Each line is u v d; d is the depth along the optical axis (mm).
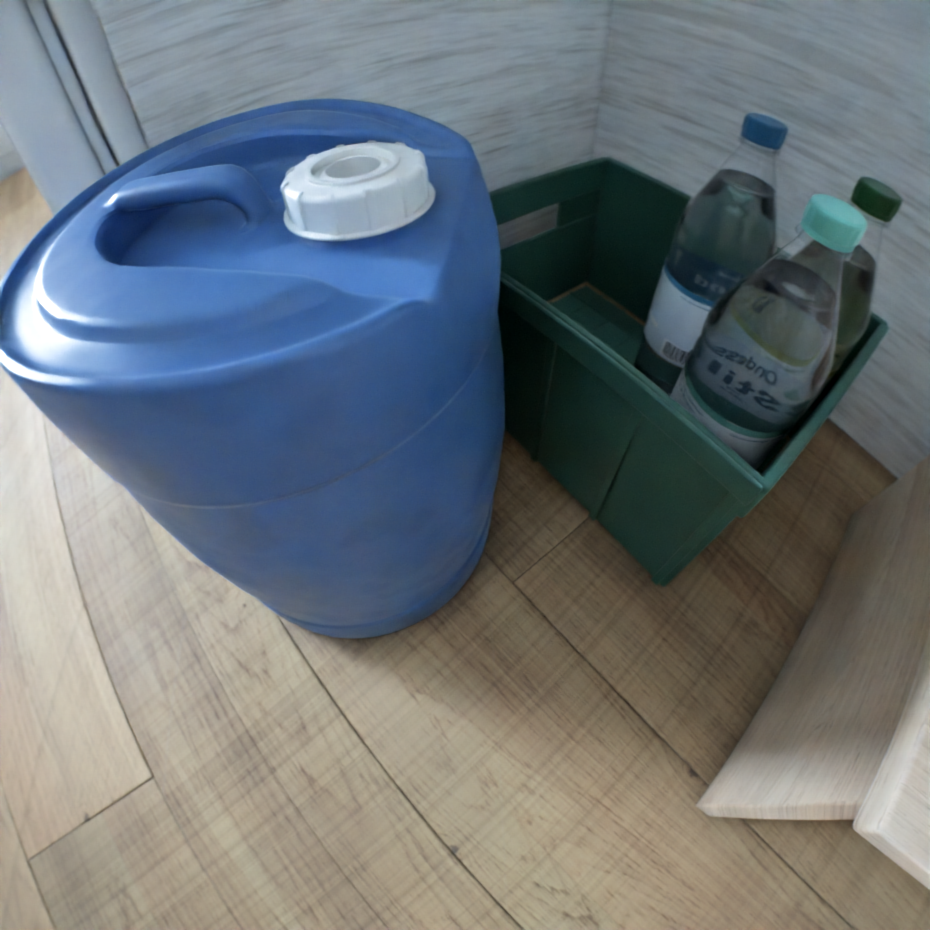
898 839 125
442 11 317
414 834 317
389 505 221
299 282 147
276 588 262
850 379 294
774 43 311
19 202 1141
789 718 292
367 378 154
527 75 421
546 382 383
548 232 519
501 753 352
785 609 400
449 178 211
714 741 343
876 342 317
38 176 235
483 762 348
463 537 318
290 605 297
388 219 174
